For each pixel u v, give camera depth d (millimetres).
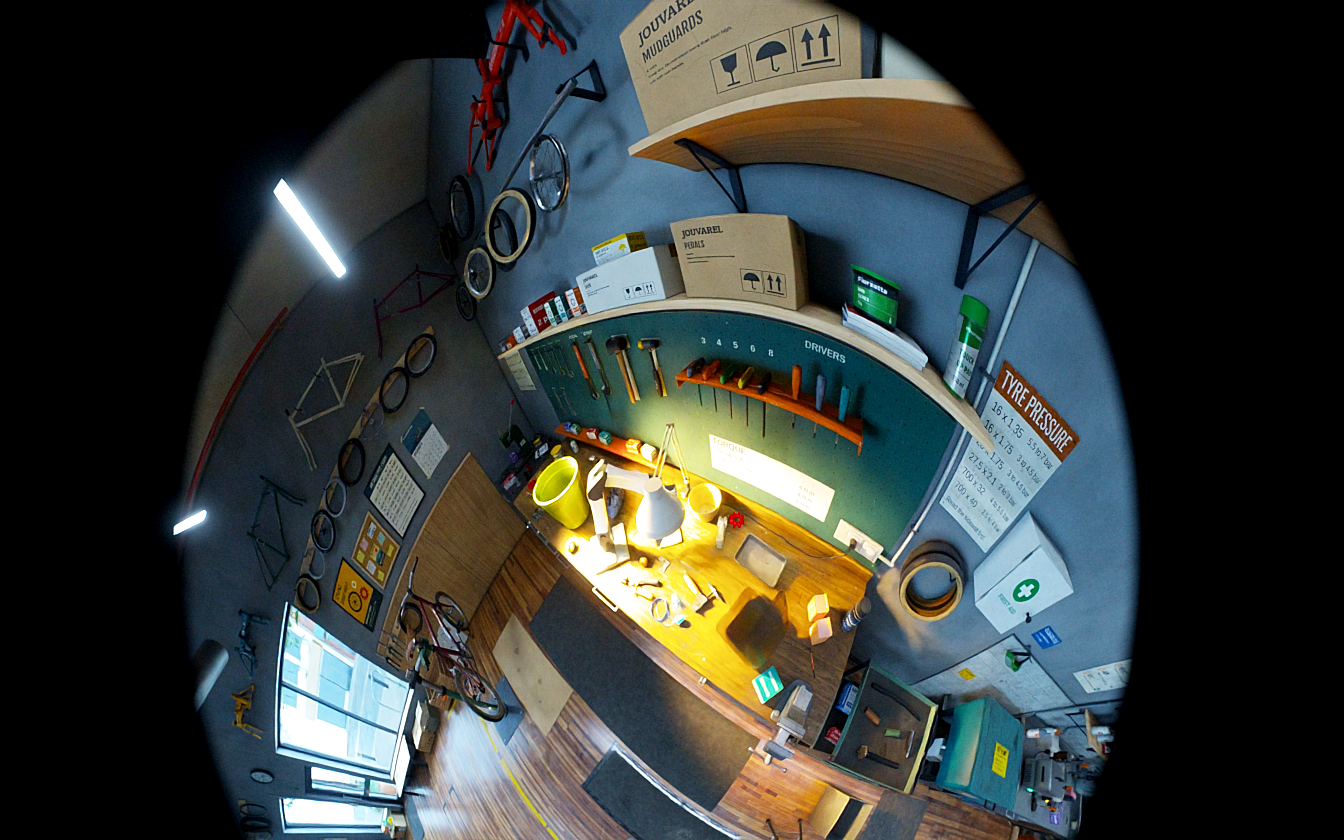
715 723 1550
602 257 454
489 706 1713
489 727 1837
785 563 1020
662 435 1248
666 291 467
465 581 2381
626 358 978
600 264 478
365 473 850
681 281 483
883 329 196
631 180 262
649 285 463
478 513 2317
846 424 488
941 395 142
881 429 453
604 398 1309
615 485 985
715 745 1470
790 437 759
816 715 717
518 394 2102
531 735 1756
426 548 1795
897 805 521
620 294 524
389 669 1352
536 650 2157
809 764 1172
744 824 1087
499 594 2617
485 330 1451
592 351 1030
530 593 2494
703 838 1099
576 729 1736
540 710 1861
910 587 658
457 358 1394
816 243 226
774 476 943
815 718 713
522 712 1874
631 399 1117
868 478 597
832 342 412
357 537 877
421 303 656
